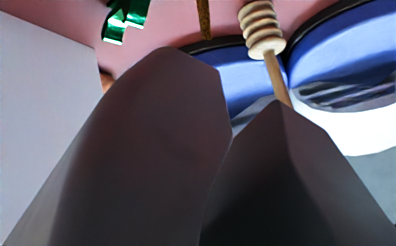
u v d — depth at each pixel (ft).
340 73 1.110
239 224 0.331
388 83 1.087
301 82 1.104
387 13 0.902
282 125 0.339
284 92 0.822
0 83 0.671
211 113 0.292
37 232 0.206
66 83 0.783
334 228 0.270
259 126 0.376
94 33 0.836
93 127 0.230
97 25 0.816
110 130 0.227
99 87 0.850
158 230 0.199
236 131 1.113
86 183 0.196
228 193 0.361
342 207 0.295
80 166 0.205
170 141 0.245
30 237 0.217
